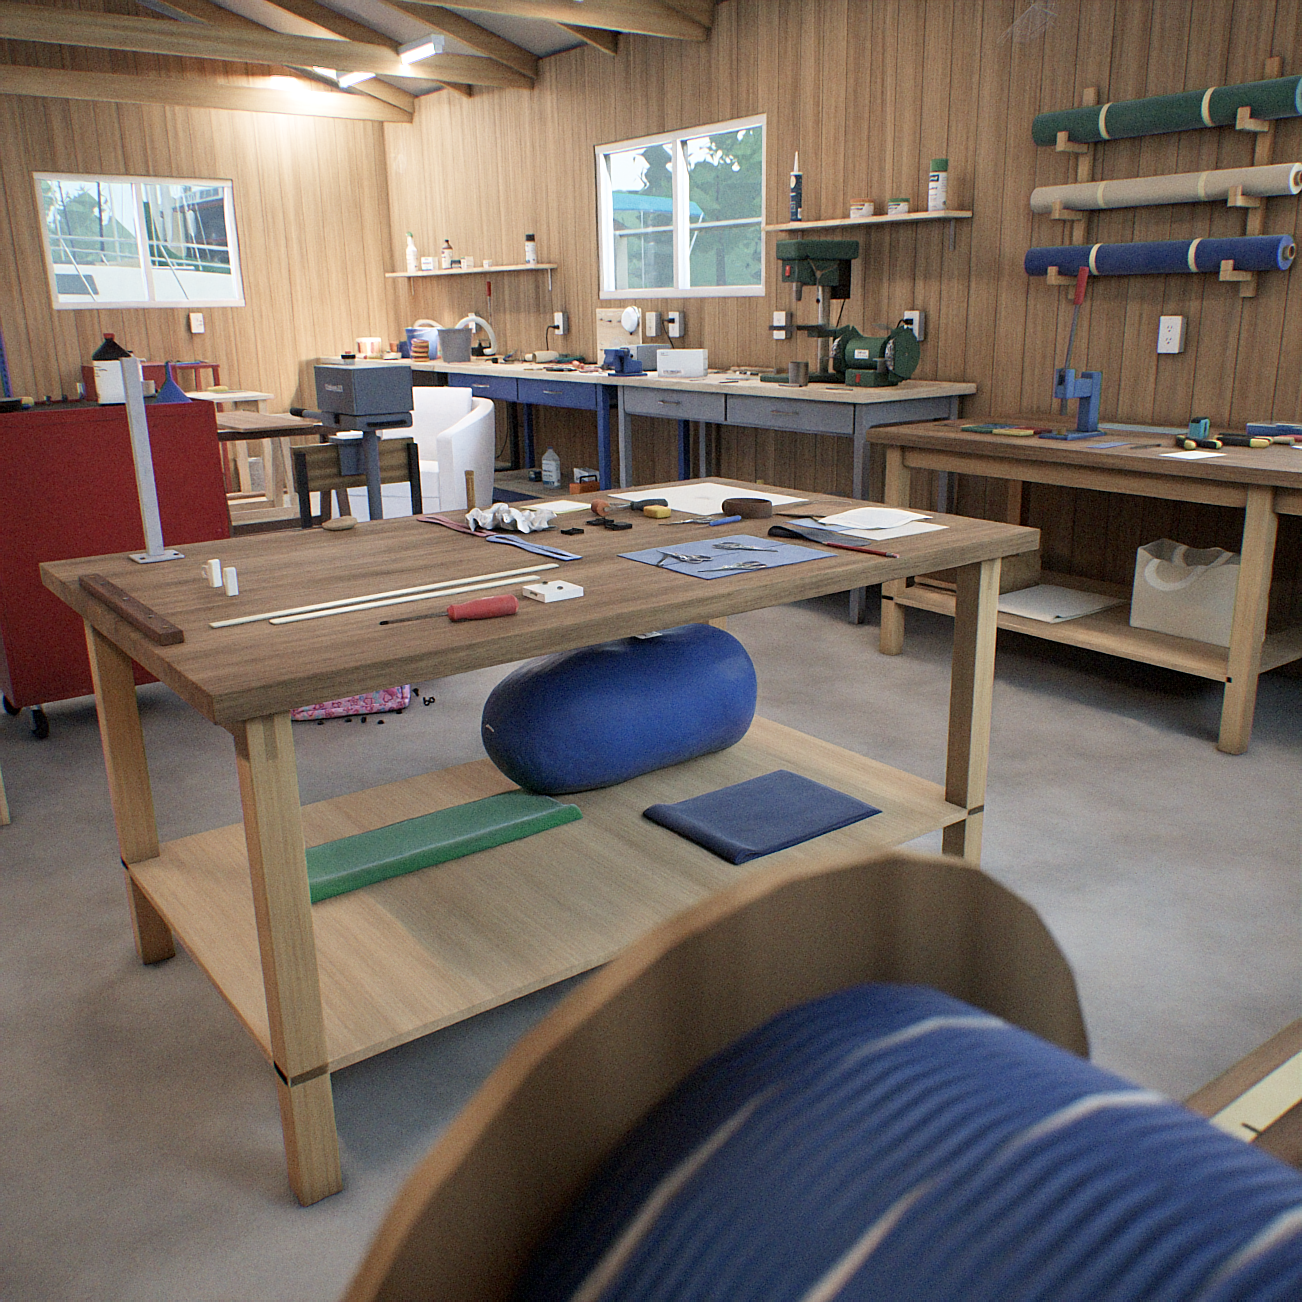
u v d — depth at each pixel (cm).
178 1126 190.4
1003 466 381.2
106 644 219.8
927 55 470.4
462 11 641.8
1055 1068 27.6
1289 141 370.5
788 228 525.2
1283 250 368.0
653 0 545.5
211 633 170.2
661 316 632.8
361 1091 198.2
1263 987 223.1
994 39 445.6
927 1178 23.5
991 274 465.5
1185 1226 22.0
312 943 164.1
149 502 218.7
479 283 775.8
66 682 359.4
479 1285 25.3
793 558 211.5
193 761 343.8
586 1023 25.5
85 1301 157.0
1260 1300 20.4
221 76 772.1
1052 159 435.7
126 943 245.7
